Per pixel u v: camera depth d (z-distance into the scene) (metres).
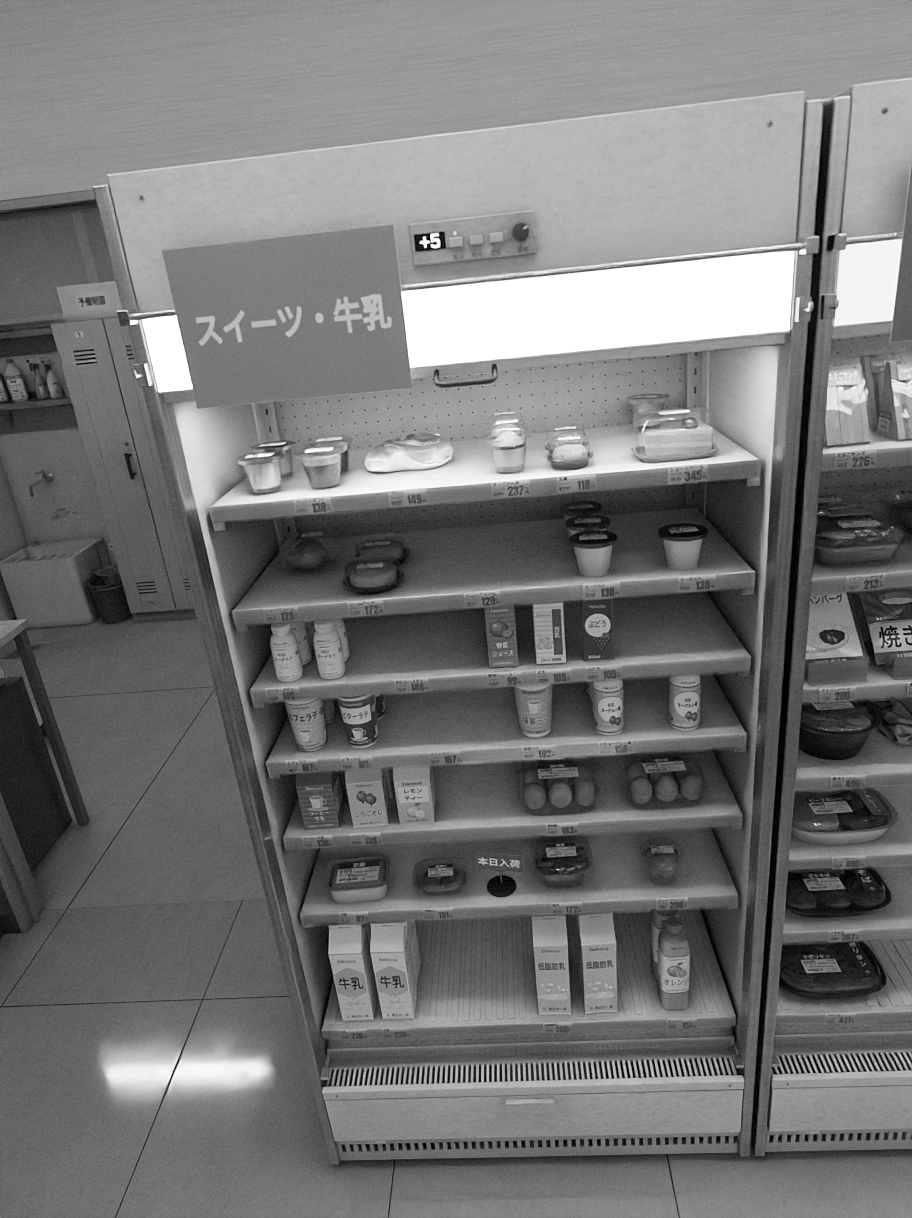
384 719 1.538
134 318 1.045
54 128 1.651
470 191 0.992
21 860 2.532
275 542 1.621
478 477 1.262
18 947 2.481
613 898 1.532
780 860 1.371
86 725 3.799
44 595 4.995
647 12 1.531
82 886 2.718
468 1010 1.675
